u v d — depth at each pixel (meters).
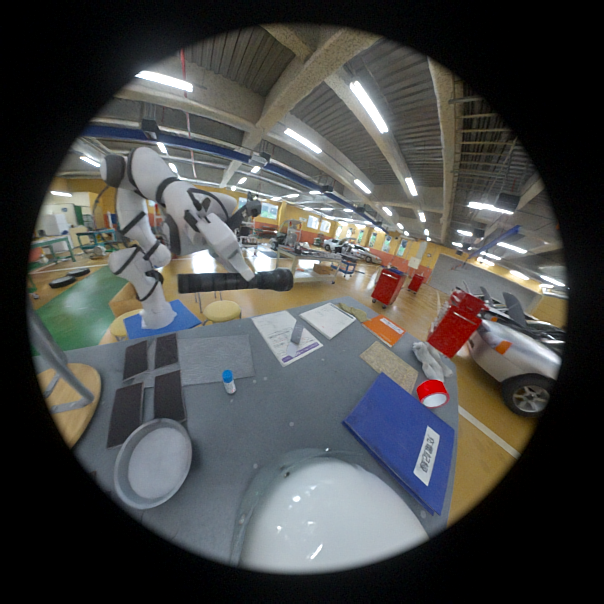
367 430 0.263
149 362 0.302
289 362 0.455
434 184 3.673
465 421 0.752
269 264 4.287
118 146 2.477
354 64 1.025
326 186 5.472
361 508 0.065
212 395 0.297
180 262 3.086
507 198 1.335
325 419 0.302
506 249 4.147
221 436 0.222
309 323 0.680
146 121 1.434
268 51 0.955
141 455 0.129
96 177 3.535
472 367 1.459
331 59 0.736
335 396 0.366
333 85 1.268
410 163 3.286
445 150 1.487
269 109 1.771
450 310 1.440
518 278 4.548
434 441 0.216
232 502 0.127
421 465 0.176
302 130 2.979
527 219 1.712
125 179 0.230
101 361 0.235
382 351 0.576
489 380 1.200
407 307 3.393
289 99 1.489
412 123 1.820
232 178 7.835
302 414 0.308
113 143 2.301
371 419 0.287
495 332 1.160
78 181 3.009
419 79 0.901
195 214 0.207
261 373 0.396
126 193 0.278
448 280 9.184
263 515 0.072
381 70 0.993
